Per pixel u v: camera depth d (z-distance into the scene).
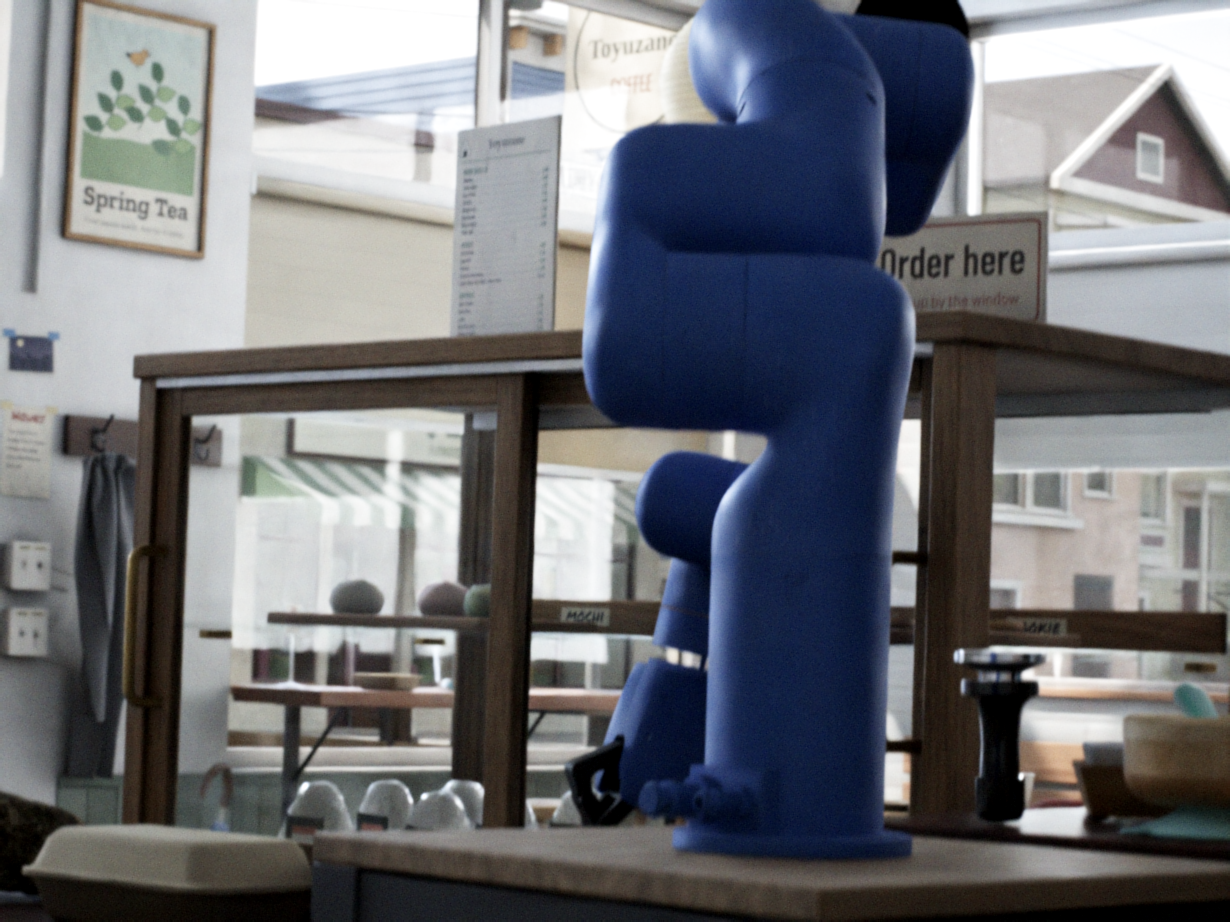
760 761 1.631
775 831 1.625
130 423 7.967
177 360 2.735
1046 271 2.482
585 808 2.177
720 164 1.725
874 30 1.905
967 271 2.524
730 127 1.748
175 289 8.111
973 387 2.195
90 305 7.906
